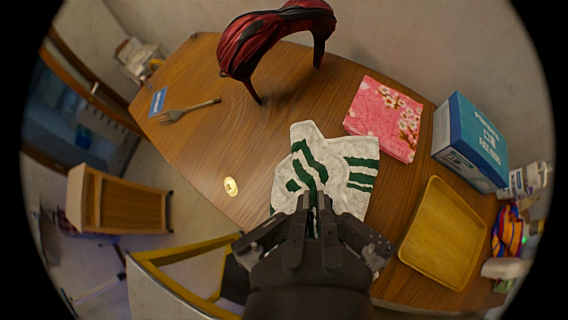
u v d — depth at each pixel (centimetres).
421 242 15.8
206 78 31.2
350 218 12.8
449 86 18.7
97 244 73.8
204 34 40.4
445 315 14.0
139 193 84.1
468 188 16.8
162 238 106.4
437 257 14.3
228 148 24.4
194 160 24.5
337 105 24.9
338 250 9.1
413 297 12.9
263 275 8.5
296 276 8.3
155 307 17.6
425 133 21.5
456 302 9.0
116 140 141.6
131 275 20.4
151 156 137.2
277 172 21.1
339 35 25.9
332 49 29.9
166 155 25.6
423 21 13.5
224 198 21.8
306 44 32.3
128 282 19.5
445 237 15.0
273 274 8.5
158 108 30.5
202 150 24.9
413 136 20.3
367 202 16.8
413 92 24.5
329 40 28.2
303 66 28.8
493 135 11.9
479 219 12.6
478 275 9.3
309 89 26.6
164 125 28.3
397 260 15.9
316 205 17.9
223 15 33.3
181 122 27.8
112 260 79.1
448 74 17.2
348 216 12.9
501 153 10.5
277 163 22.7
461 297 9.0
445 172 18.8
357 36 23.9
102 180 53.5
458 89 17.5
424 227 16.5
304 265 9.1
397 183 19.7
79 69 43.6
